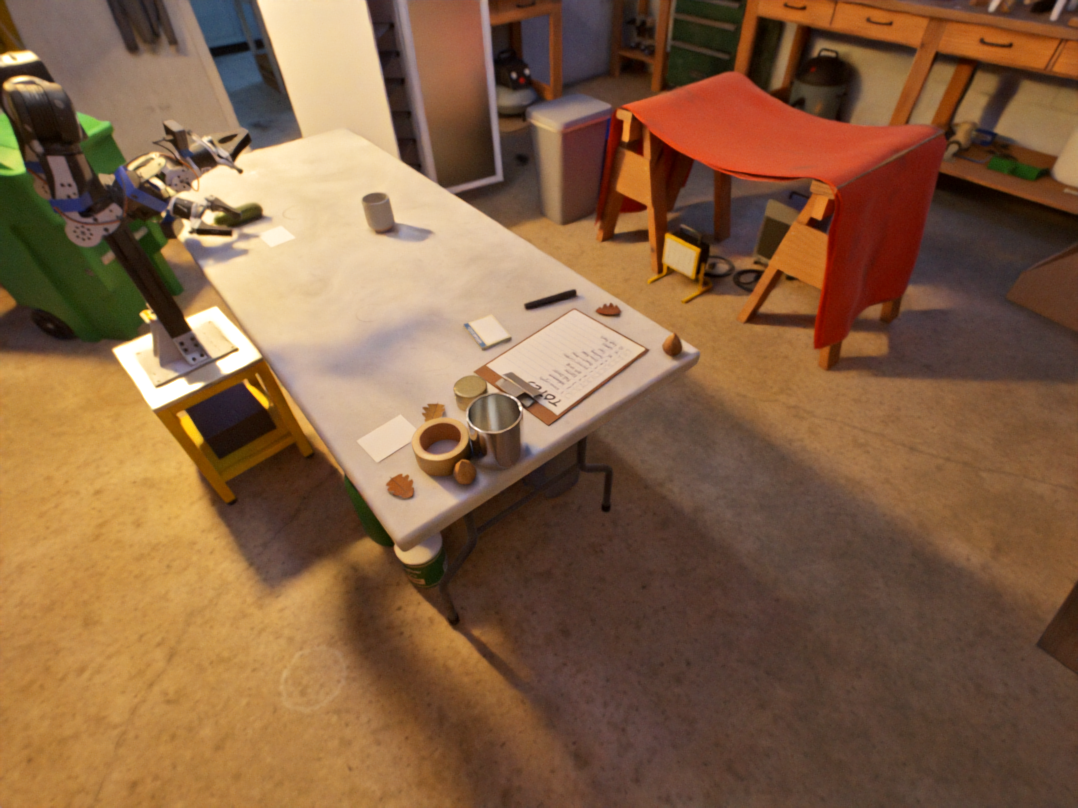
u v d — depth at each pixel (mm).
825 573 1658
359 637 1550
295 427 1875
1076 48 2455
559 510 1825
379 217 1569
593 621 1570
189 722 1409
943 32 2781
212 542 1765
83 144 2091
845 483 1880
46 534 1797
